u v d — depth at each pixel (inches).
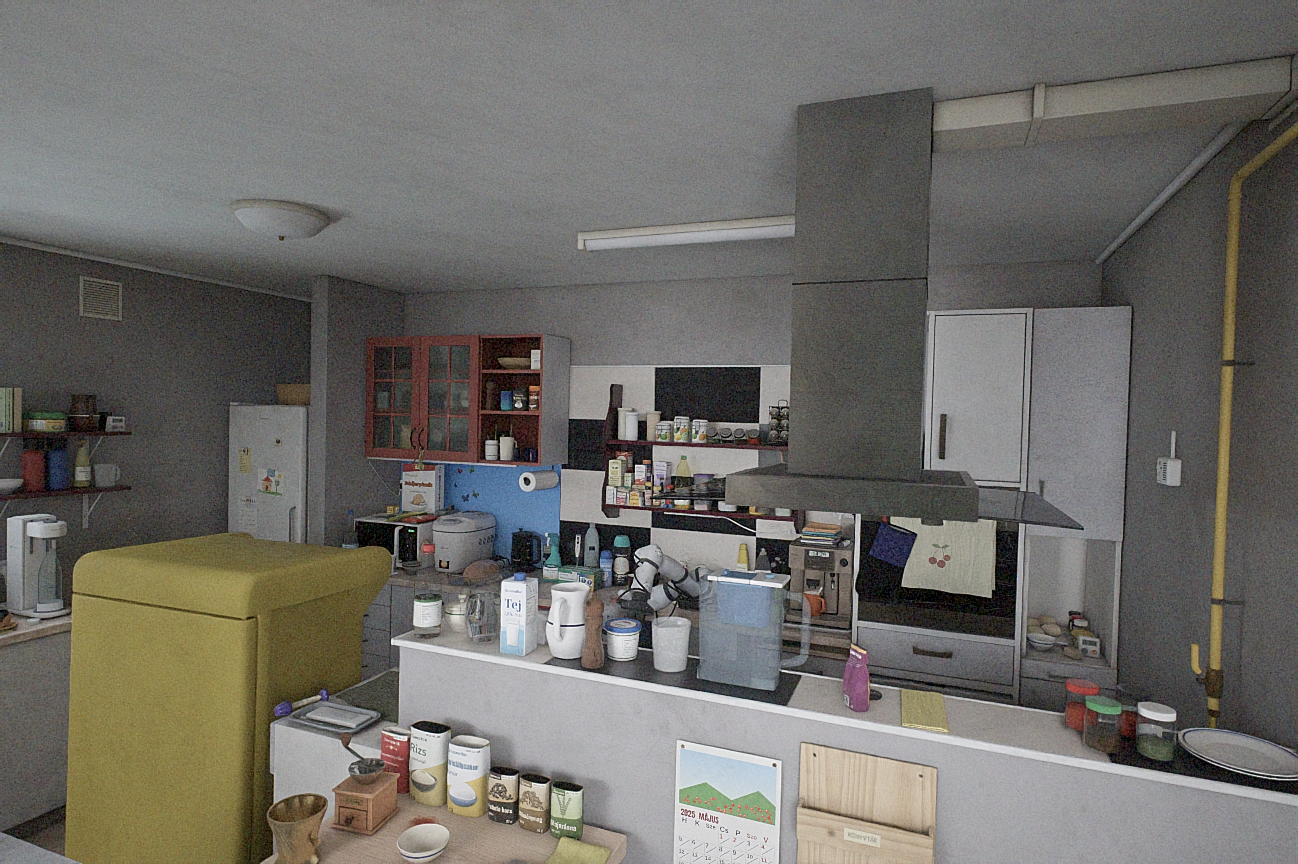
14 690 113.99
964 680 112.10
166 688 92.28
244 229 119.74
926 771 55.82
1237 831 49.09
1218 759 51.15
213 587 89.76
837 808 58.38
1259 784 48.83
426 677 74.54
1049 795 53.31
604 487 152.08
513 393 156.33
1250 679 62.37
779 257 130.52
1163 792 50.65
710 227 107.36
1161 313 90.82
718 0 50.63
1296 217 57.02
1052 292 127.87
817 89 63.87
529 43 57.17
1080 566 125.78
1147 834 51.04
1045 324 107.94
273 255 139.76
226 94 67.94
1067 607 126.59
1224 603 64.52
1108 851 51.94
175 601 91.85
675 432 146.95
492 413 157.41
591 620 67.85
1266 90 56.44
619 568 151.89
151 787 93.08
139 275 151.60
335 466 162.10
